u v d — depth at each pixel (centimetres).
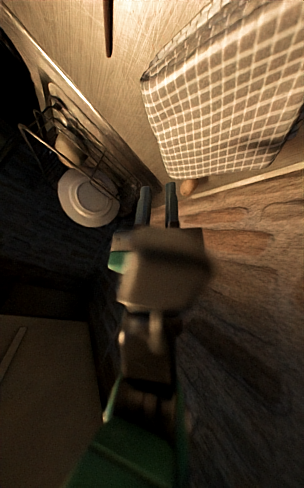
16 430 19.1
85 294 74.3
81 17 15.1
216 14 9.8
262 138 13.8
